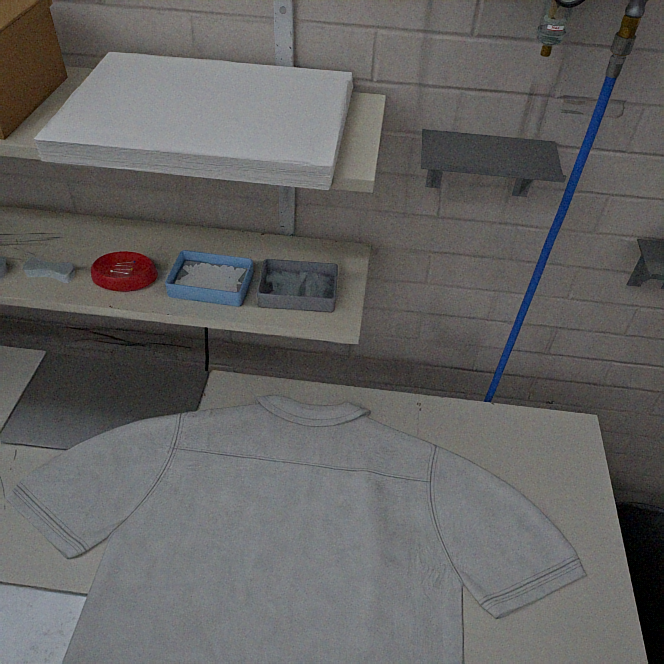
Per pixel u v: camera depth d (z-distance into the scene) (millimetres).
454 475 1089
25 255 1067
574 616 937
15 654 875
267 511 1030
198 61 911
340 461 1099
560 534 1016
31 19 817
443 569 973
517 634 916
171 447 1108
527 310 1112
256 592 940
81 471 1069
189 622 908
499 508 1049
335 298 1000
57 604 923
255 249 1099
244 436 1128
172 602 926
